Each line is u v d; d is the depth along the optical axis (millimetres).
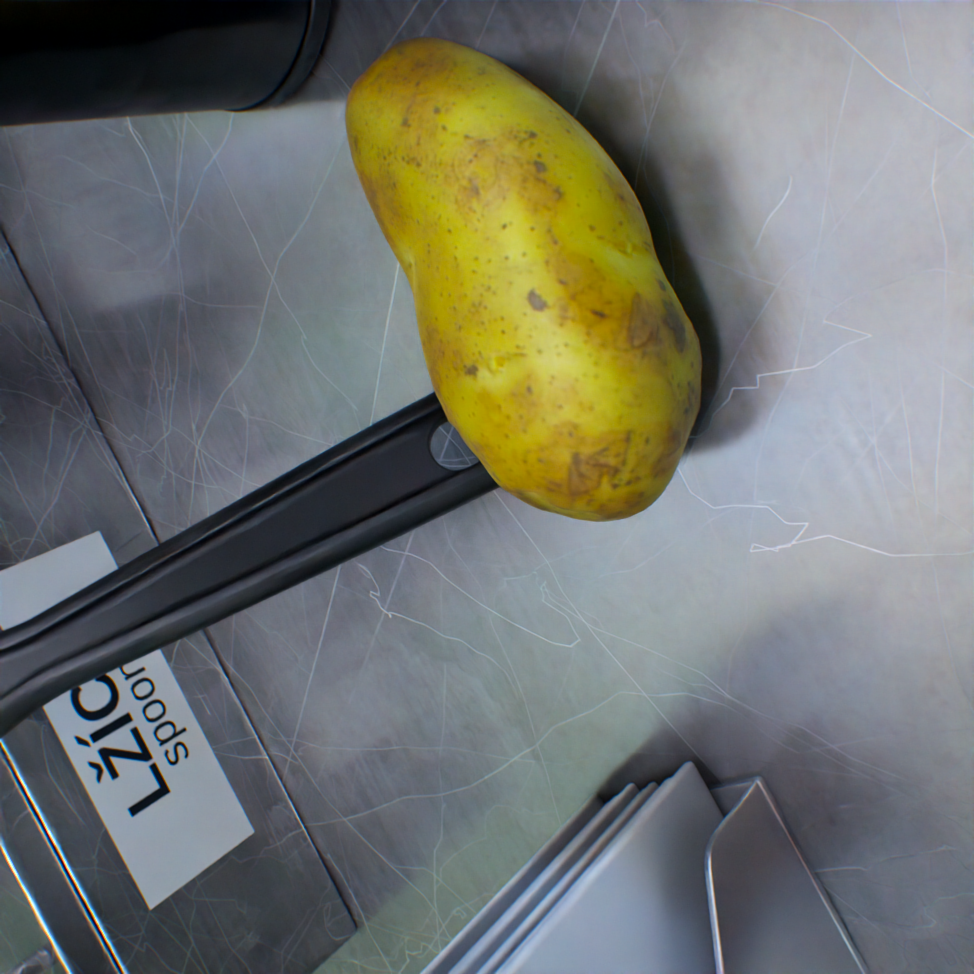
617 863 218
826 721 225
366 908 369
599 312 178
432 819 325
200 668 364
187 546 234
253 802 362
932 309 182
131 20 200
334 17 240
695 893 231
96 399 361
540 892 229
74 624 236
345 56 242
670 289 190
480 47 219
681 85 195
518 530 261
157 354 329
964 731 206
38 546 337
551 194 177
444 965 221
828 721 224
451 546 277
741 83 188
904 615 205
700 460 221
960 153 170
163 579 236
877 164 179
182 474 344
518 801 297
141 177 304
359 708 329
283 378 296
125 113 227
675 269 209
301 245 273
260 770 368
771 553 219
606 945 208
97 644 233
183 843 340
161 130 291
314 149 258
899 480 196
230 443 322
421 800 326
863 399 195
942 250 177
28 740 317
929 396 187
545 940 199
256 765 368
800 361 200
